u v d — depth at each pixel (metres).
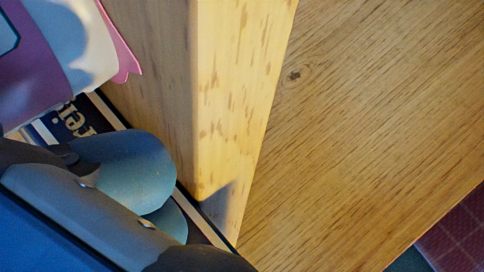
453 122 0.543
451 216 1.746
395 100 0.546
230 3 0.091
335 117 0.538
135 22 0.113
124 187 0.110
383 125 0.538
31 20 0.121
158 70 0.121
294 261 0.499
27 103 0.133
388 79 0.552
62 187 0.068
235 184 0.192
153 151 0.114
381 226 0.512
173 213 0.127
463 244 1.739
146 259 0.062
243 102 0.132
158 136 0.163
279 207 0.512
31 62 0.126
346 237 0.507
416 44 0.564
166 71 0.117
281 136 0.530
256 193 0.514
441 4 0.577
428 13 0.574
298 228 0.507
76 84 0.140
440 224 1.753
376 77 0.552
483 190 1.728
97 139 0.112
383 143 0.533
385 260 0.503
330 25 0.565
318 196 0.516
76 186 0.070
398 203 0.518
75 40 0.127
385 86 0.549
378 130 0.537
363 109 0.542
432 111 0.545
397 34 0.566
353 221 0.512
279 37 0.116
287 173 0.521
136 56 0.128
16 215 0.066
